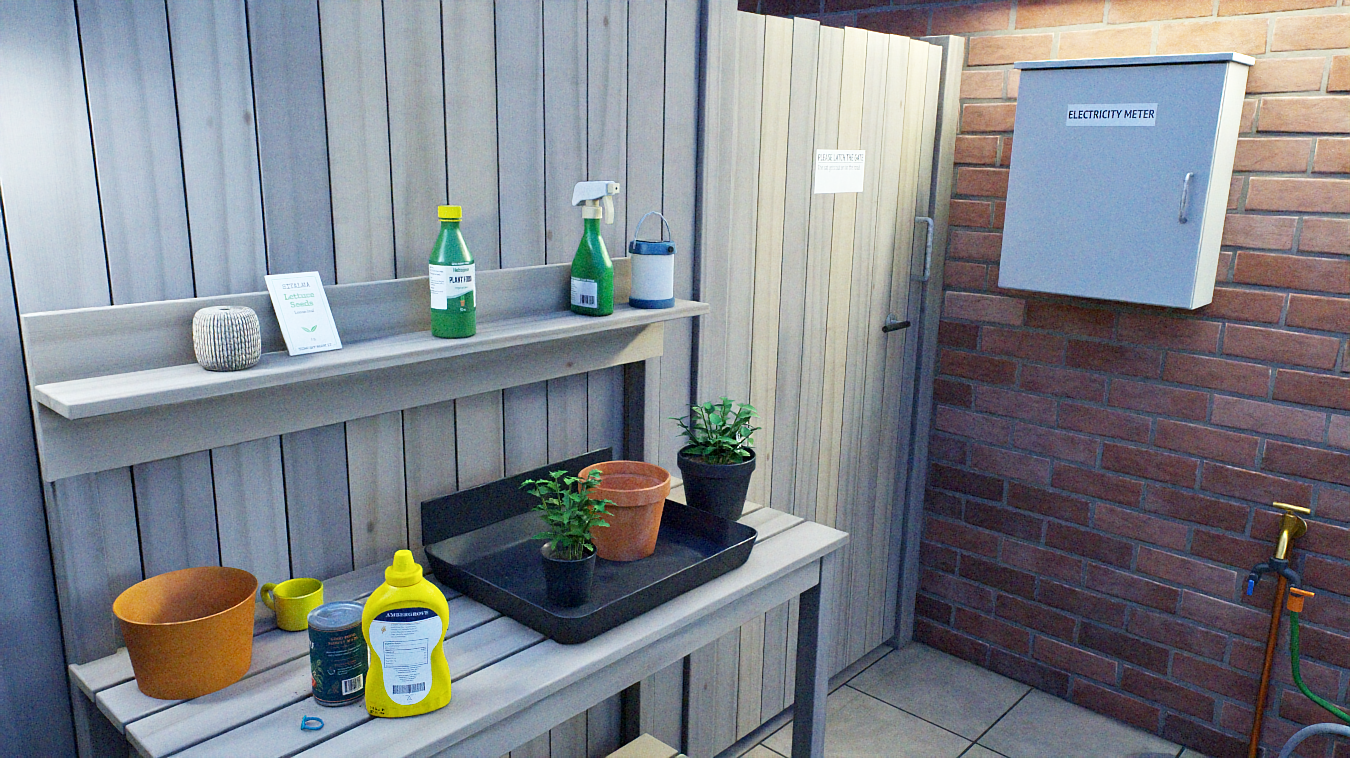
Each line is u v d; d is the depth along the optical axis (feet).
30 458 3.902
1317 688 7.680
